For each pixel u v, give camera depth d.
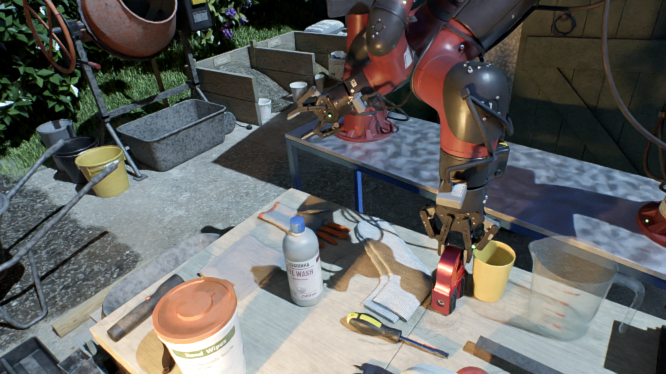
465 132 0.591
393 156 1.303
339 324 0.779
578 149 1.885
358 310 0.804
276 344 0.751
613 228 0.939
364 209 2.568
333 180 2.890
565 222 0.969
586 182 1.103
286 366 0.711
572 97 1.769
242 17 4.764
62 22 2.466
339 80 4.721
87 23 2.788
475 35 0.674
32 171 2.226
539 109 1.873
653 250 0.870
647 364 0.668
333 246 0.971
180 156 3.225
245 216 2.595
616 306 0.768
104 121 3.054
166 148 3.091
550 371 0.643
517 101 1.898
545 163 1.201
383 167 1.249
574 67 1.708
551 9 0.678
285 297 0.846
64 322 1.871
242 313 0.818
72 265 2.312
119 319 0.828
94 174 2.782
